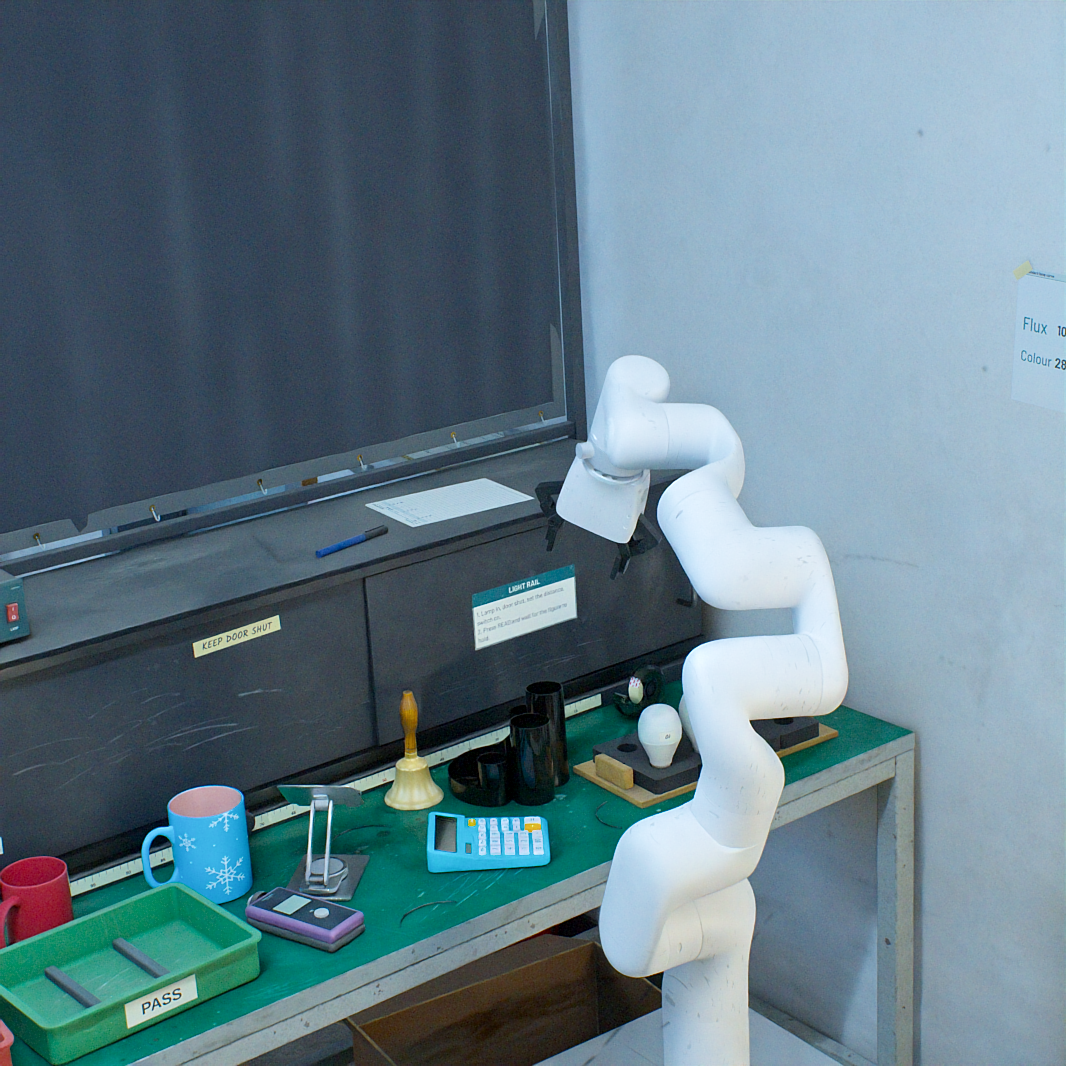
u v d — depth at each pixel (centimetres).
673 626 306.4
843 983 315.4
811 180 281.1
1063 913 274.4
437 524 283.6
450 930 236.9
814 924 317.8
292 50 278.4
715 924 207.7
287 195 282.3
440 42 293.6
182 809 249.6
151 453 277.7
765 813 198.7
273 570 267.3
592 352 330.1
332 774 270.3
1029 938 280.7
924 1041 303.2
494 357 312.4
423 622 275.4
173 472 280.3
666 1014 214.4
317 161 284.1
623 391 221.3
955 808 286.6
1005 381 261.2
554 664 292.4
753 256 294.0
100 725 247.7
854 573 292.2
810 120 278.6
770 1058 231.7
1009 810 278.2
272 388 288.1
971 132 256.4
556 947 332.9
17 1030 217.3
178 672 253.2
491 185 304.6
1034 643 267.5
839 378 285.5
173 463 280.0
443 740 283.4
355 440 298.6
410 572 272.1
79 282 265.7
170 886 239.4
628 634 300.7
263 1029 222.5
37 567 269.2
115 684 247.8
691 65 295.3
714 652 195.2
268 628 260.4
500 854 251.1
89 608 256.1
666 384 224.1
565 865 250.8
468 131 299.4
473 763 276.8
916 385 274.0
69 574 270.3
